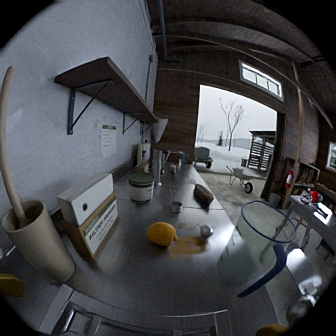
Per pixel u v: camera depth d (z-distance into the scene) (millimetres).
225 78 1582
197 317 75
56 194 298
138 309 129
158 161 724
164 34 843
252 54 834
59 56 147
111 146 688
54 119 246
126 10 226
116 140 749
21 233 77
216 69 1539
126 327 83
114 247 288
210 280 200
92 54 277
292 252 588
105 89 336
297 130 1585
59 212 277
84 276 174
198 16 524
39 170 224
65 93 253
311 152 1630
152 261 261
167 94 1821
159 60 1588
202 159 4921
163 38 928
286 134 1704
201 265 248
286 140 1749
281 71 790
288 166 1929
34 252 92
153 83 1603
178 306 141
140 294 166
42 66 115
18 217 105
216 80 1627
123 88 343
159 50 1242
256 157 6626
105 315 68
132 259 259
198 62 1533
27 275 83
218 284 184
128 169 972
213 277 207
